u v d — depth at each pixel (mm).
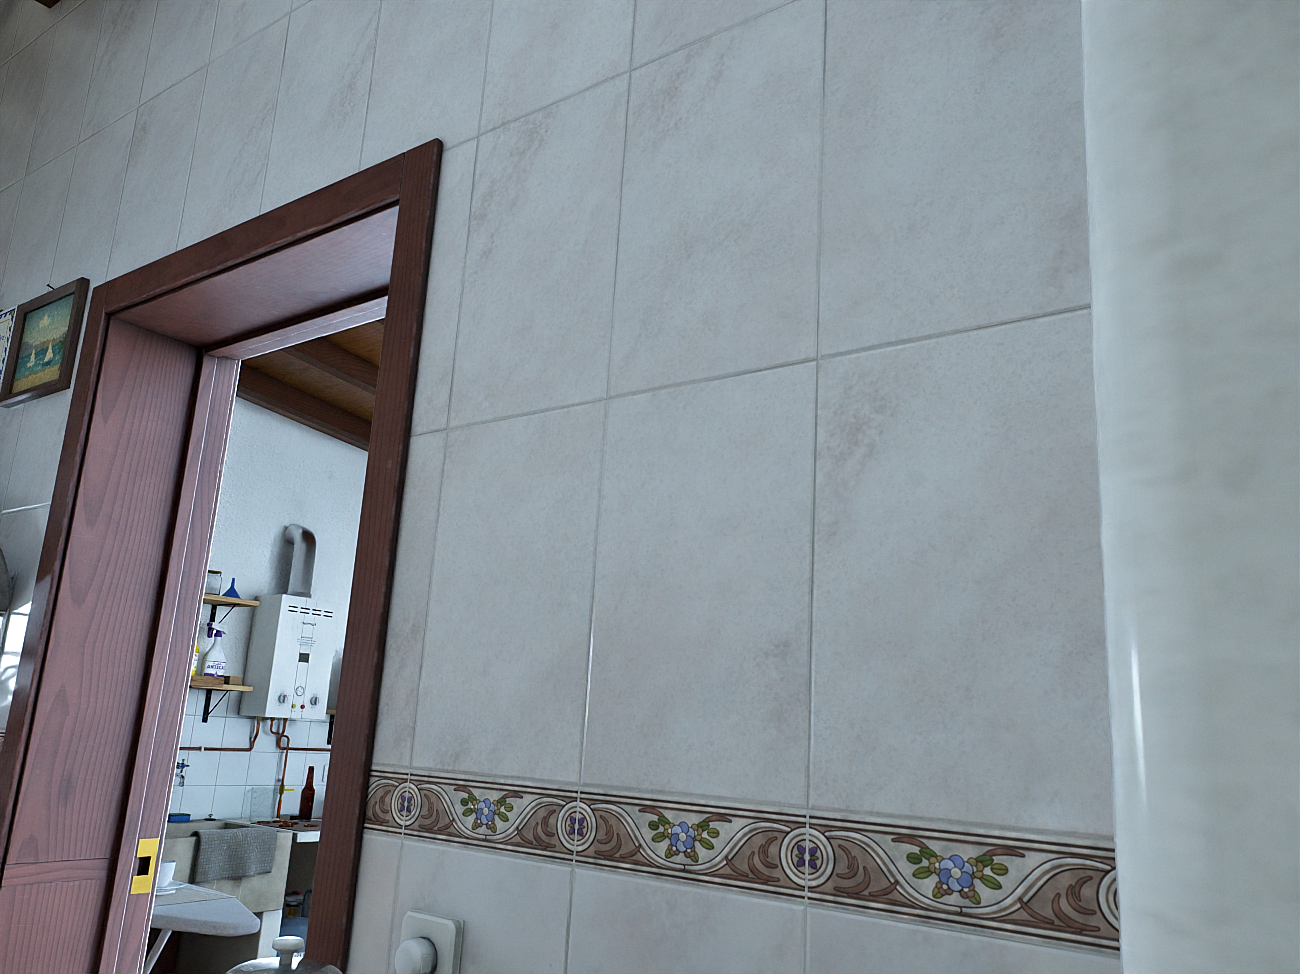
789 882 861
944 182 917
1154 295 126
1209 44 127
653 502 1037
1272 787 107
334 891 1176
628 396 1089
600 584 1056
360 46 1578
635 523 1045
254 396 4652
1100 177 136
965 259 888
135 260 1897
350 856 1173
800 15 1060
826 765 863
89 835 1791
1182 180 126
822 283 972
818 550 912
